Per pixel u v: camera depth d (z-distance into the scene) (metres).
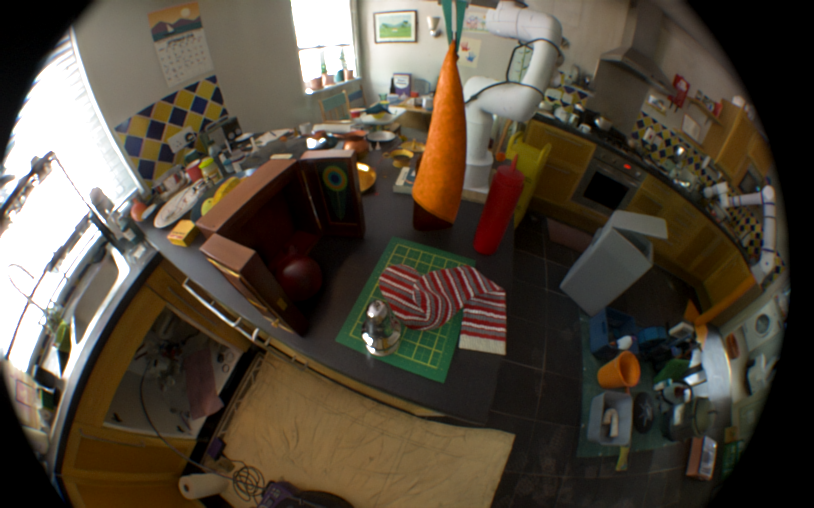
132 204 0.569
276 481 0.741
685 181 0.874
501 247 0.444
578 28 0.780
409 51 1.620
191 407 0.777
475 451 0.843
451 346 0.323
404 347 0.326
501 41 1.232
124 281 0.413
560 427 0.847
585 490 0.564
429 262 0.421
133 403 0.498
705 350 0.761
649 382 0.839
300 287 0.325
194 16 0.404
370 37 1.586
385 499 0.719
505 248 0.442
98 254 0.452
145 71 0.391
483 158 0.503
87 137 0.298
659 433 0.580
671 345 0.751
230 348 1.011
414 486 0.755
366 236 0.470
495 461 0.797
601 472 0.600
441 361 0.310
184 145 0.781
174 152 0.750
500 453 0.819
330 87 1.591
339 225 0.476
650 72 0.513
